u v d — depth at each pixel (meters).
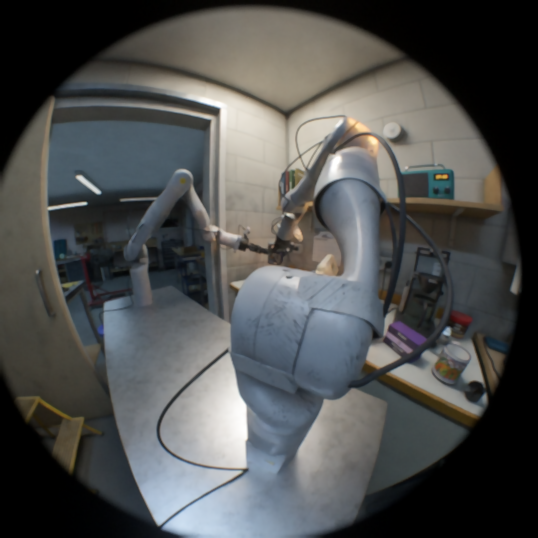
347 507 0.086
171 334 0.535
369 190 0.132
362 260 0.093
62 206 2.492
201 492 0.123
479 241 0.333
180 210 5.282
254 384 0.131
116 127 0.933
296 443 0.132
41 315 0.460
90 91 0.336
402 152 0.532
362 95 0.560
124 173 2.029
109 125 0.869
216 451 0.194
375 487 0.280
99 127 0.839
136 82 0.461
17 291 0.364
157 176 2.491
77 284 0.995
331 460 0.165
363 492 0.099
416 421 0.242
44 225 0.424
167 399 0.288
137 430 0.202
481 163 0.240
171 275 4.527
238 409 0.284
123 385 0.296
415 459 0.204
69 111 0.347
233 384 0.350
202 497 0.114
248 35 0.358
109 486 0.310
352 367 0.070
